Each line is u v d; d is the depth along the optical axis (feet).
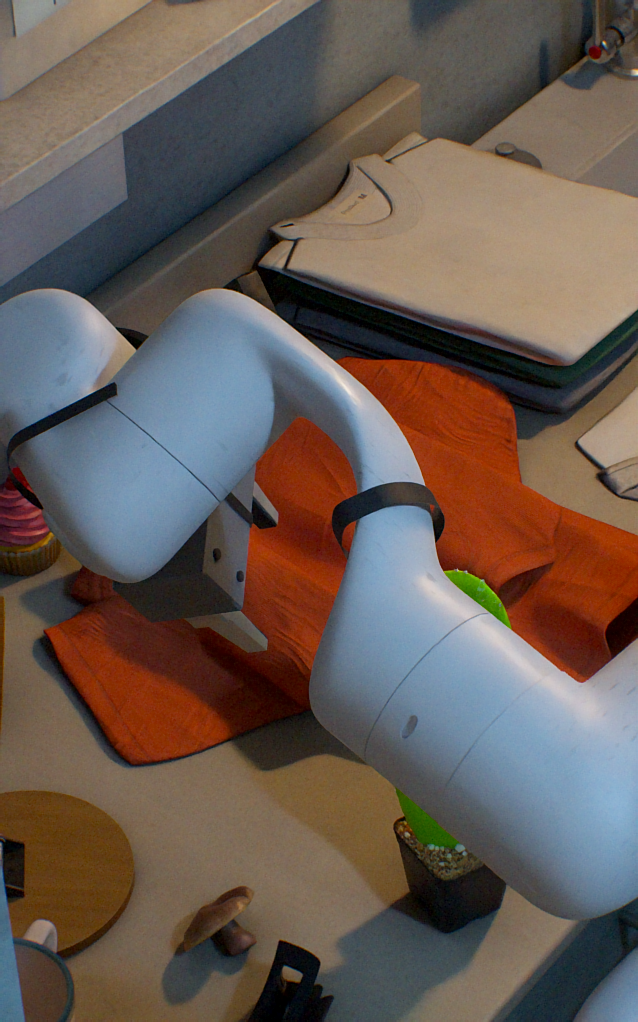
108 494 3.809
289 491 6.496
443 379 6.876
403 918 5.587
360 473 3.730
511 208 7.292
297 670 5.924
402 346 7.071
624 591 6.143
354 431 3.750
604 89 8.392
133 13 5.488
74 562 6.505
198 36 5.408
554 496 6.665
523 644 3.683
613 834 3.505
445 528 6.344
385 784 5.893
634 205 7.227
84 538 3.824
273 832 5.787
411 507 3.749
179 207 7.090
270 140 7.331
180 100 6.907
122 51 5.367
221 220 7.139
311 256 7.112
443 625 3.642
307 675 5.905
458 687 3.591
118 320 6.869
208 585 4.302
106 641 6.237
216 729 6.019
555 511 6.325
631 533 6.536
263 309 3.884
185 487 3.840
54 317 3.991
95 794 5.888
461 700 3.583
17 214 6.514
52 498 3.845
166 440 3.818
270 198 7.246
